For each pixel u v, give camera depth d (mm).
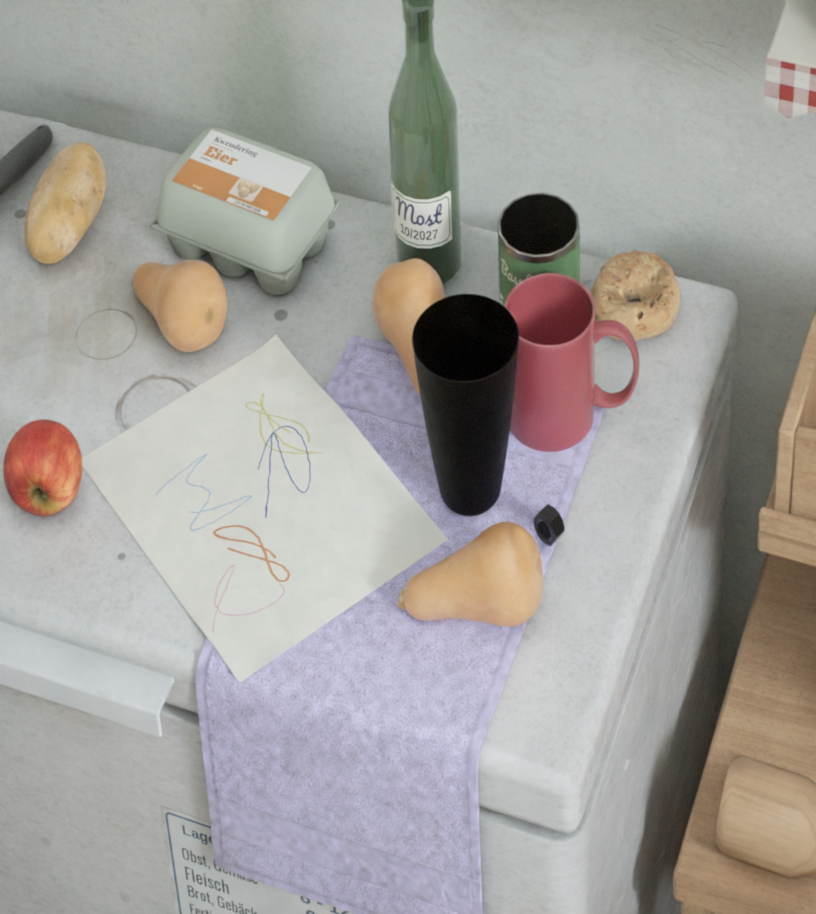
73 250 2226
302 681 1865
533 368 1962
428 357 1933
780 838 1972
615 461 2006
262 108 2383
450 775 1828
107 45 2419
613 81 2197
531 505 1973
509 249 2020
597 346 2099
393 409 2057
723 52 2133
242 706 1882
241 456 2035
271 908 2035
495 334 1931
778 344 2290
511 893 1894
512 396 1905
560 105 2236
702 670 2283
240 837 1979
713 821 2057
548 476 1993
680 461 2007
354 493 1993
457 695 1846
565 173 2278
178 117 2435
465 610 1867
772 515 1959
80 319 2163
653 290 2109
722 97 2160
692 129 2192
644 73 2179
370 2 2257
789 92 1812
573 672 1859
